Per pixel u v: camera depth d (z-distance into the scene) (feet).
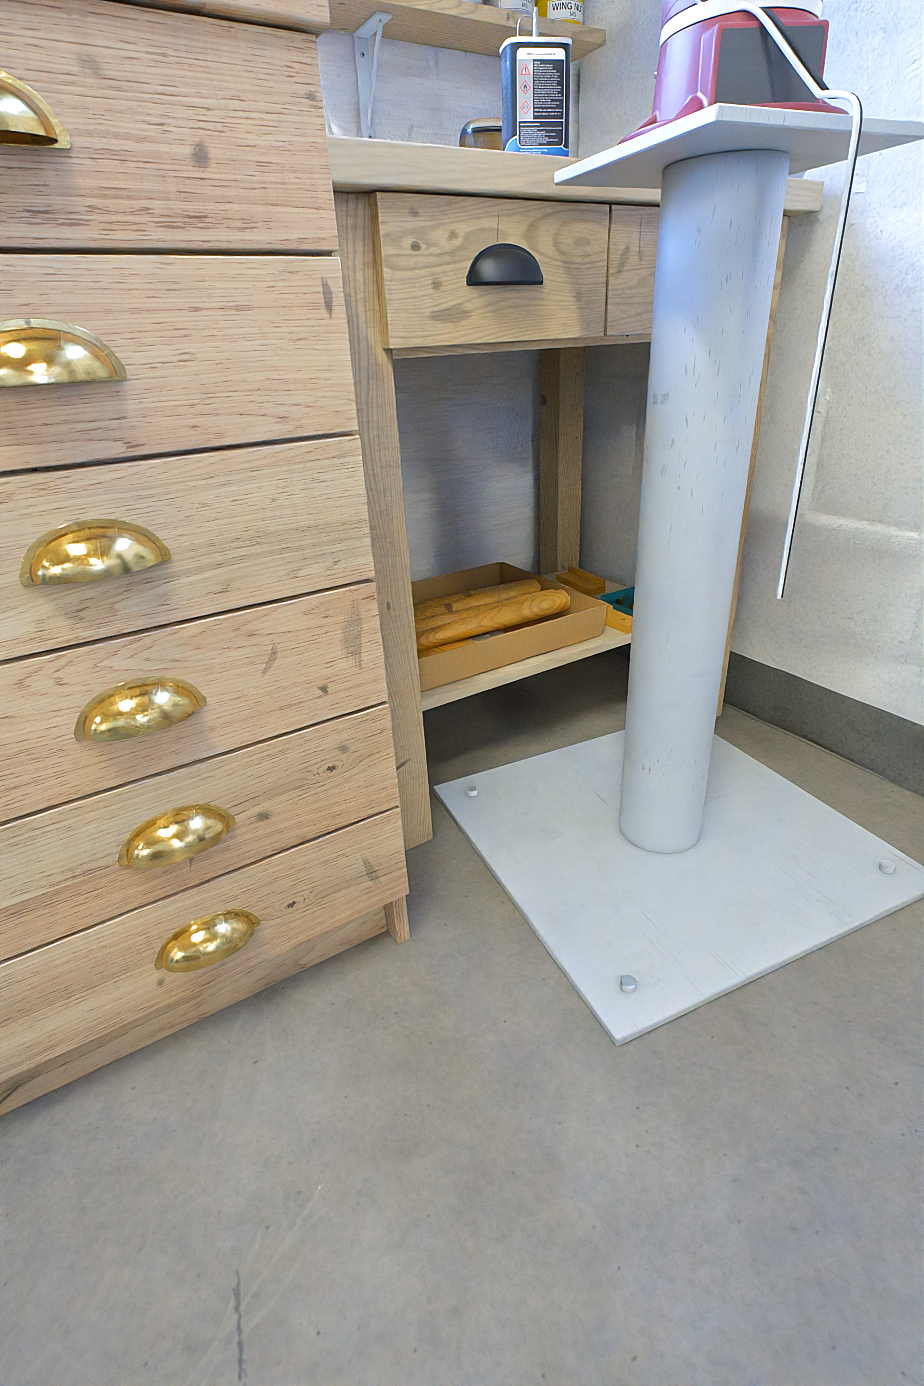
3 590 1.622
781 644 4.061
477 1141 2.145
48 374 1.448
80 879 1.975
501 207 2.425
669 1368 1.657
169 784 2.013
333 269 1.747
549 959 2.755
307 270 1.717
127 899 2.074
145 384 1.623
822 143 2.007
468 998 2.611
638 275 2.822
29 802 1.825
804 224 3.306
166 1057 2.452
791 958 2.672
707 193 2.098
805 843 3.233
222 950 2.219
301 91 1.577
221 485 1.792
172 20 1.418
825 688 3.885
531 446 5.002
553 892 3.028
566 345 2.834
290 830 2.295
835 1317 1.726
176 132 1.486
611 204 2.653
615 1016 2.467
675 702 2.861
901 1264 1.816
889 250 3.034
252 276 1.659
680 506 2.518
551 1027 2.485
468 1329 1.740
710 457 2.419
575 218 2.586
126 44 1.395
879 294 3.119
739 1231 1.899
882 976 2.610
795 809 3.461
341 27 3.433
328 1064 2.399
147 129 1.459
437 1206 1.990
